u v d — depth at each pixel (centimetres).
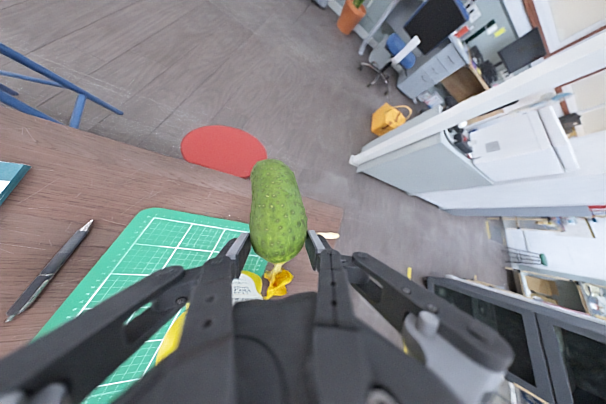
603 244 247.8
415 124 111.7
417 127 96.6
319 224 35.1
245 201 28.6
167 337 12.0
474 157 106.5
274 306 5.1
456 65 192.7
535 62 209.5
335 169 138.2
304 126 132.0
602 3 157.2
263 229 9.8
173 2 101.7
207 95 98.9
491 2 168.7
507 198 143.6
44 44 69.5
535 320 99.2
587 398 93.0
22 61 45.6
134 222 20.9
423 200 200.8
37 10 70.9
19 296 16.0
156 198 22.7
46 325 16.2
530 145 85.9
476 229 265.4
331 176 134.1
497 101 68.0
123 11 87.0
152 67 87.7
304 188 118.3
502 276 275.0
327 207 37.2
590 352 102.9
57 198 18.5
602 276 237.5
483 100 69.6
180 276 6.5
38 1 71.7
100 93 74.9
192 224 23.8
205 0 113.3
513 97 65.1
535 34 173.6
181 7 103.5
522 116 94.8
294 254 10.2
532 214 168.0
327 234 34.1
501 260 290.6
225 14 118.8
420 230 181.9
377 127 169.5
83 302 17.6
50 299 16.8
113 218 20.3
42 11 71.6
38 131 18.9
